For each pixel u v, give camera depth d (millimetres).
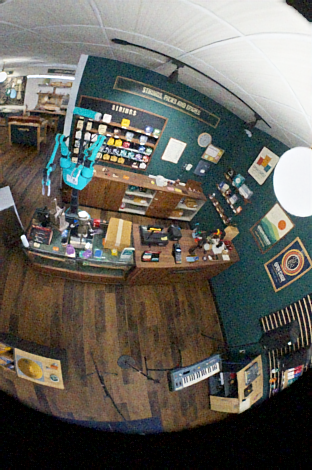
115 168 2992
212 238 2292
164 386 803
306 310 588
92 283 1995
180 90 2064
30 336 945
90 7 251
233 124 2500
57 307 1489
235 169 2626
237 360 954
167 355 1316
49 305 1457
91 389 582
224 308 1976
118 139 2462
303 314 595
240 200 2406
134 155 2821
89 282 1990
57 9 205
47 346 912
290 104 477
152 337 1550
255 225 1970
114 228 1629
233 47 352
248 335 1218
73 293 1756
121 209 3295
